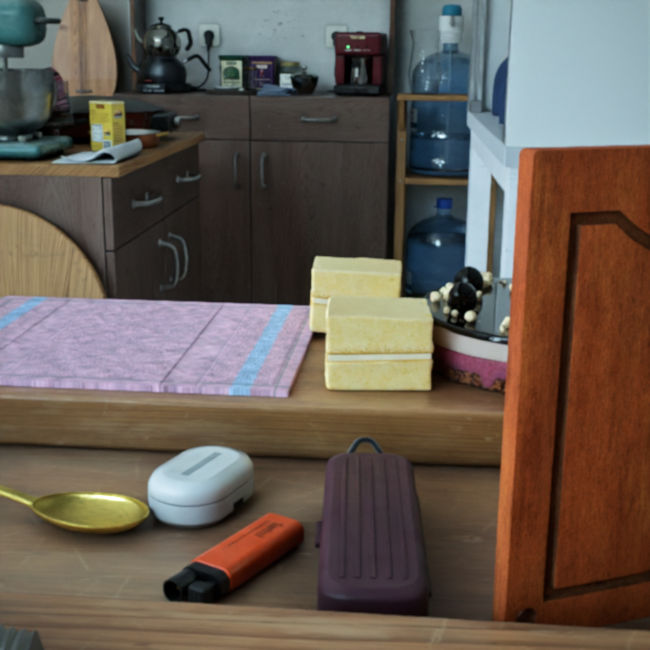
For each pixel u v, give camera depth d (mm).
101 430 633
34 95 2169
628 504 439
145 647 371
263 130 3631
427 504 570
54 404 632
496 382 640
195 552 514
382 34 3654
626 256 408
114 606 397
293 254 3735
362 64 3679
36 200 2129
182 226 2733
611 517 438
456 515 557
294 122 3613
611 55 1605
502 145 1693
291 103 3598
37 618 388
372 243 3697
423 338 635
